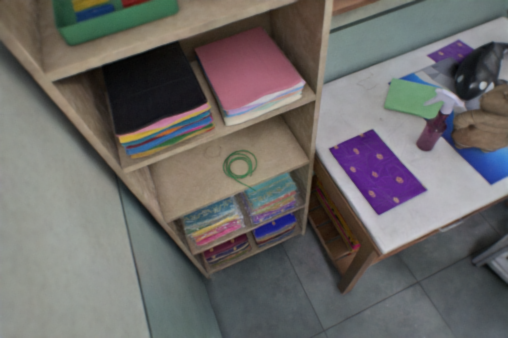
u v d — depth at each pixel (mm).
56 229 490
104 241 652
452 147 1180
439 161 1153
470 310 1626
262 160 1231
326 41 783
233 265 1827
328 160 1187
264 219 1483
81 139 760
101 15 645
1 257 354
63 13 658
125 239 783
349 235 1525
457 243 1807
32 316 365
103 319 521
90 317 485
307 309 1680
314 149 1164
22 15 579
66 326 419
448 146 1184
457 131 1114
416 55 1450
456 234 1834
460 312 1624
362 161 1167
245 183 1183
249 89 872
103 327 511
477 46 1454
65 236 508
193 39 987
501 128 1016
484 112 1006
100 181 773
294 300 1707
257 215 1463
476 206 1058
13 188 425
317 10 741
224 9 635
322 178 1317
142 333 655
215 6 643
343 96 1349
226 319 1681
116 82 859
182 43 982
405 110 1271
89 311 489
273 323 1656
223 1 650
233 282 1777
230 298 1734
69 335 418
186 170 1231
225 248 1597
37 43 597
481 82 1231
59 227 501
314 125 1044
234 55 952
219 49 971
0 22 483
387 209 1059
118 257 692
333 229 1705
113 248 684
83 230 579
